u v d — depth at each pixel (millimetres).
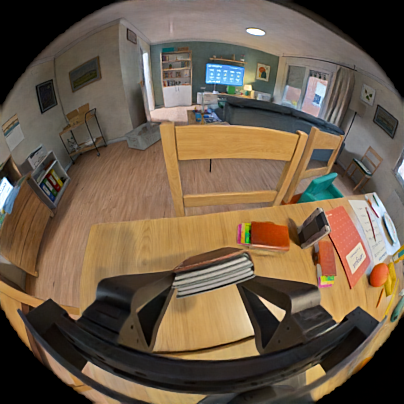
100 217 1149
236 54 2429
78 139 1831
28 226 642
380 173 997
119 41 661
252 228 261
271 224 267
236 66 2763
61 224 1058
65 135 1500
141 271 222
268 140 312
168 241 262
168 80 2938
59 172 1329
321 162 1947
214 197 449
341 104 1287
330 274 189
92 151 2048
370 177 1219
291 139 308
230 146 322
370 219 280
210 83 3328
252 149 332
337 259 222
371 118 782
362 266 188
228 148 326
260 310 72
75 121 1248
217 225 286
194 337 155
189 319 175
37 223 799
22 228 530
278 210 312
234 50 2302
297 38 684
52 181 1138
